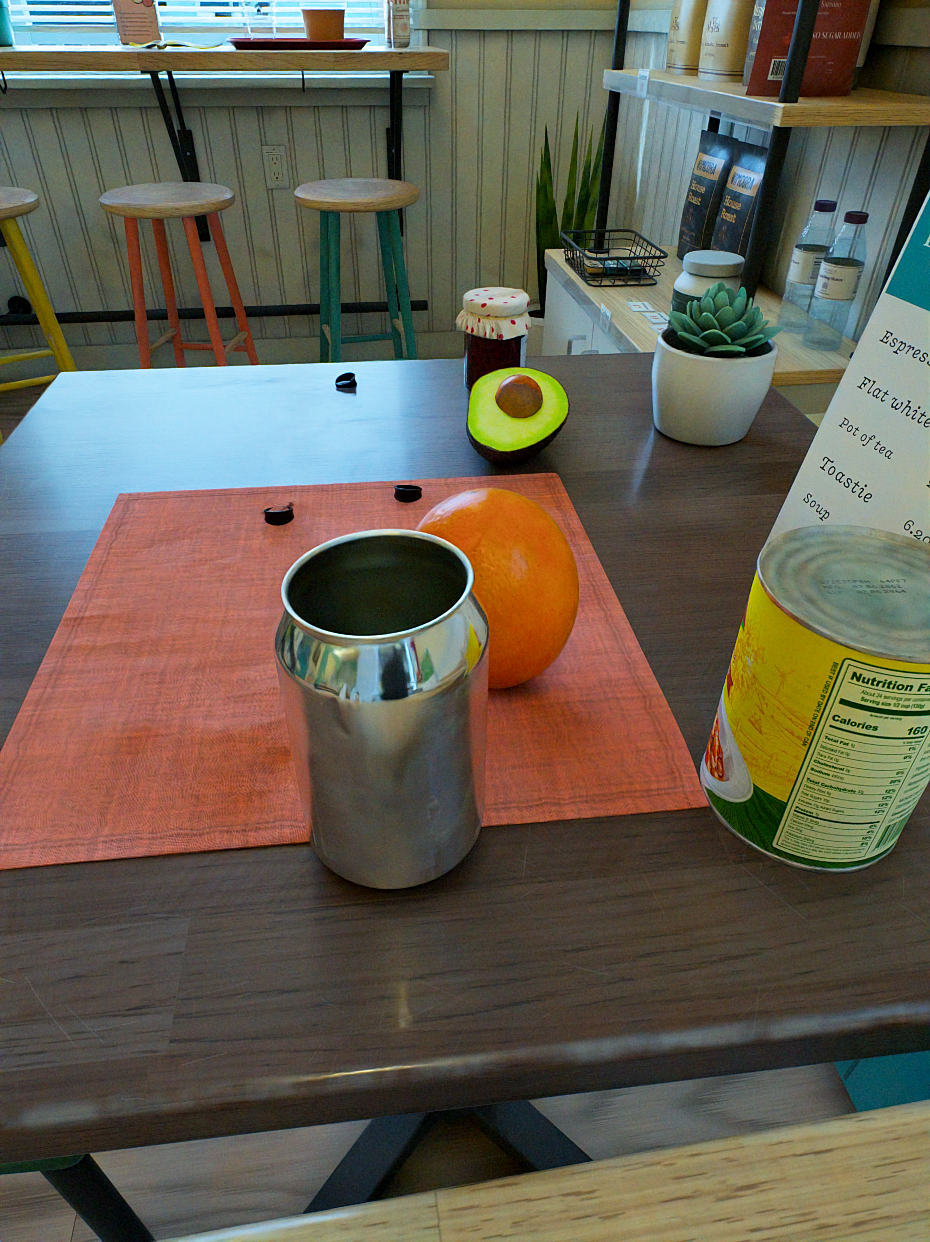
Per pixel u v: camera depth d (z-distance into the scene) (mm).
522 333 604
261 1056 235
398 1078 233
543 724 345
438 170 2467
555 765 326
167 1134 235
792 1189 209
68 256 2469
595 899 278
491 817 304
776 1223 203
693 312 542
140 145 2321
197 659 378
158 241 2148
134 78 2189
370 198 1960
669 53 1569
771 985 253
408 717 221
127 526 475
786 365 1275
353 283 2633
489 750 332
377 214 2194
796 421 606
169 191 2032
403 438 578
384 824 248
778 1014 246
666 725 344
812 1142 218
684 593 425
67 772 321
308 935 266
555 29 2272
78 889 280
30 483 520
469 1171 854
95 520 483
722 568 444
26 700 355
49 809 306
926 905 276
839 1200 207
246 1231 202
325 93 2297
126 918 271
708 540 468
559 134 2454
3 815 304
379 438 578
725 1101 911
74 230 2429
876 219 1294
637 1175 212
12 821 302
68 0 2057
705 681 369
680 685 367
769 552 274
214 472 534
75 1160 479
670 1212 205
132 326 2619
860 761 252
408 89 2319
